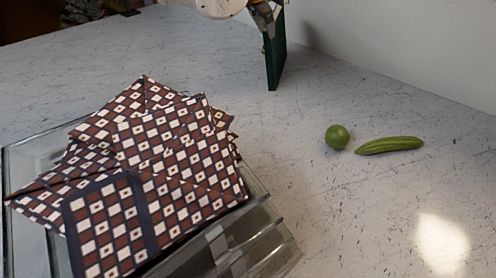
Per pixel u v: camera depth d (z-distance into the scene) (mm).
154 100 455
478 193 699
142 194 359
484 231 622
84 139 384
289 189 669
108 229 333
